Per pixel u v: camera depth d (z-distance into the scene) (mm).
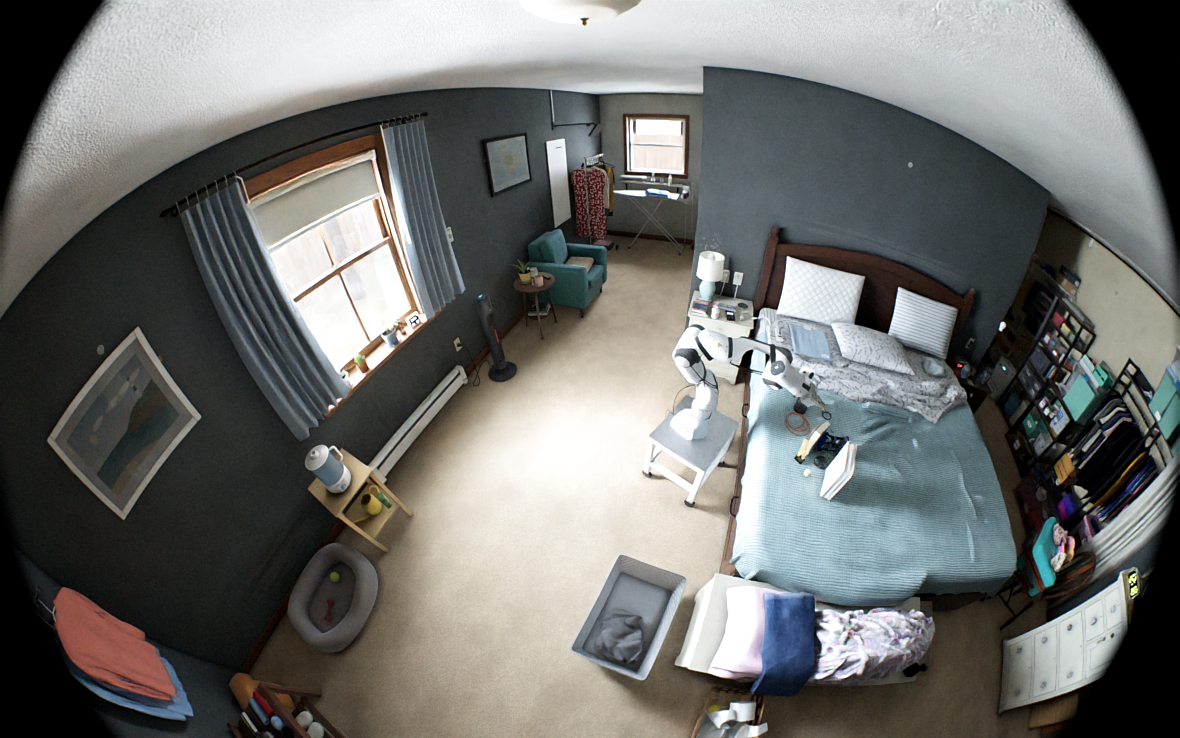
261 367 1143
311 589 1392
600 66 1797
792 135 1673
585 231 4446
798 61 1013
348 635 1224
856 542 1046
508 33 882
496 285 3179
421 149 1680
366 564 1565
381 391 2124
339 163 1362
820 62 913
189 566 717
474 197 2553
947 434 1320
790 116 1593
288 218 1217
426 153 1738
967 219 1269
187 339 817
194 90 240
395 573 1656
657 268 4520
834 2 348
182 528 735
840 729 700
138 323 548
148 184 424
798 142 1685
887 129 1291
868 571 929
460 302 2749
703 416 1706
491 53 1143
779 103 1568
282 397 1294
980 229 1231
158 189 484
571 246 3762
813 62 950
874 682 636
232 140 745
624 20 821
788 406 1690
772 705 954
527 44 1084
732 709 948
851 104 1324
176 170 536
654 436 1858
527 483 2179
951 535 882
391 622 1407
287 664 1005
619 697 1137
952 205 1298
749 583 1164
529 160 3075
